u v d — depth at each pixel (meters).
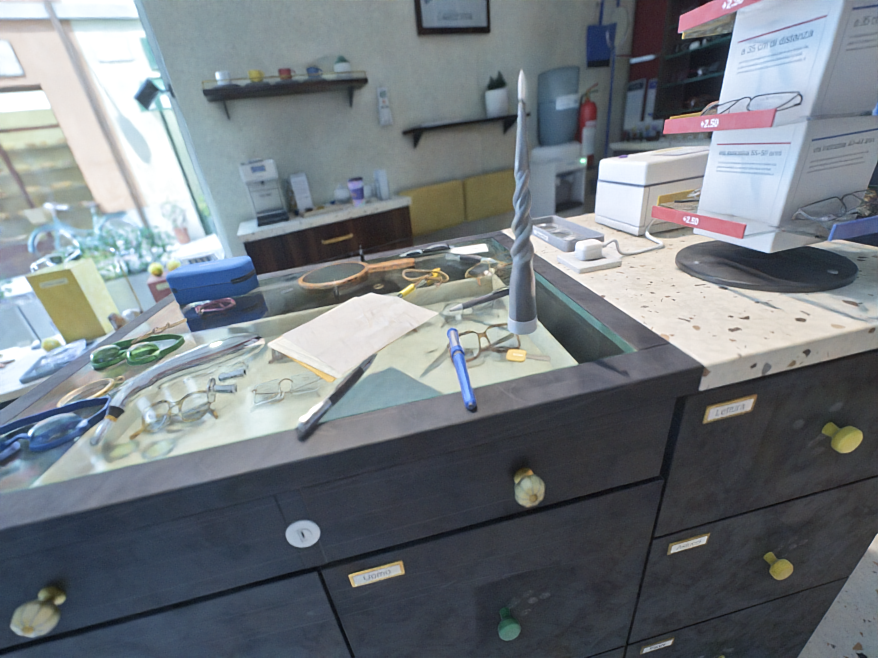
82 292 1.555
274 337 0.835
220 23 1.526
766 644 0.661
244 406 0.607
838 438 0.400
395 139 2.031
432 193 2.160
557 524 0.407
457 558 0.401
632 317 0.439
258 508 0.323
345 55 1.782
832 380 0.388
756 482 0.442
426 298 0.872
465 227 2.443
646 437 0.373
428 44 1.950
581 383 0.343
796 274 0.452
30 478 0.459
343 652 0.438
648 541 0.454
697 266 0.521
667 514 0.437
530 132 2.445
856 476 0.476
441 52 1.996
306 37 1.684
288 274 0.827
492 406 0.331
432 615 0.438
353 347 0.463
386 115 1.942
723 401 0.371
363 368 0.402
